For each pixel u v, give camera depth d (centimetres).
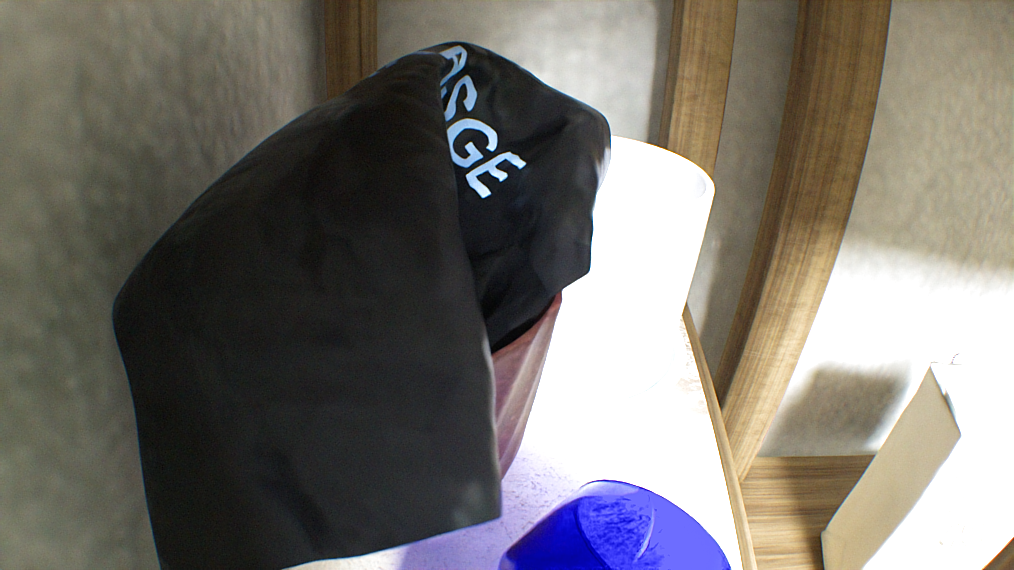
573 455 31.2
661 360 35.0
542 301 17.1
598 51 39.1
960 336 49.0
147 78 19.4
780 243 38.2
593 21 37.8
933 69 34.3
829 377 54.1
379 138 18.2
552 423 33.4
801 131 33.6
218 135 26.6
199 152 25.0
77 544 16.2
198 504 16.3
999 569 11.5
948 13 30.8
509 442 22.2
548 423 33.4
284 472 15.1
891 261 45.5
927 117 36.9
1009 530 28.1
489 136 25.9
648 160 37.5
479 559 25.1
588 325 30.5
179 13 20.3
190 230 17.5
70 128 15.3
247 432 16.0
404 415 13.8
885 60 35.1
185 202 24.5
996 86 33.0
